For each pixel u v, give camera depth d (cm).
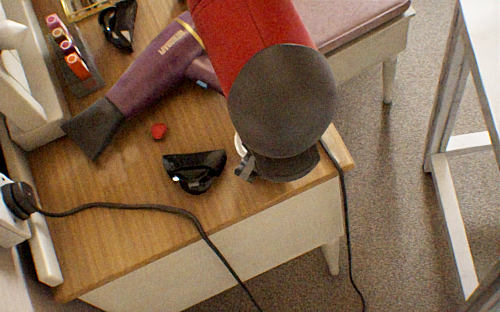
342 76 148.0
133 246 90.5
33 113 91.5
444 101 129.5
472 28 101.1
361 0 135.9
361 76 181.0
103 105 93.2
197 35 94.3
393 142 171.7
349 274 147.3
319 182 91.2
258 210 90.9
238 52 51.4
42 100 96.5
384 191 166.8
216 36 52.4
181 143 95.7
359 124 175.3
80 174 96.3
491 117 95.7
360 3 135.6
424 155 161.0
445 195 149.7
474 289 140.6
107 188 94.7
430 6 186.3
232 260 112.3
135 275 99.0
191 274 109.7
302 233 115.4
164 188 93.2
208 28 52.8
